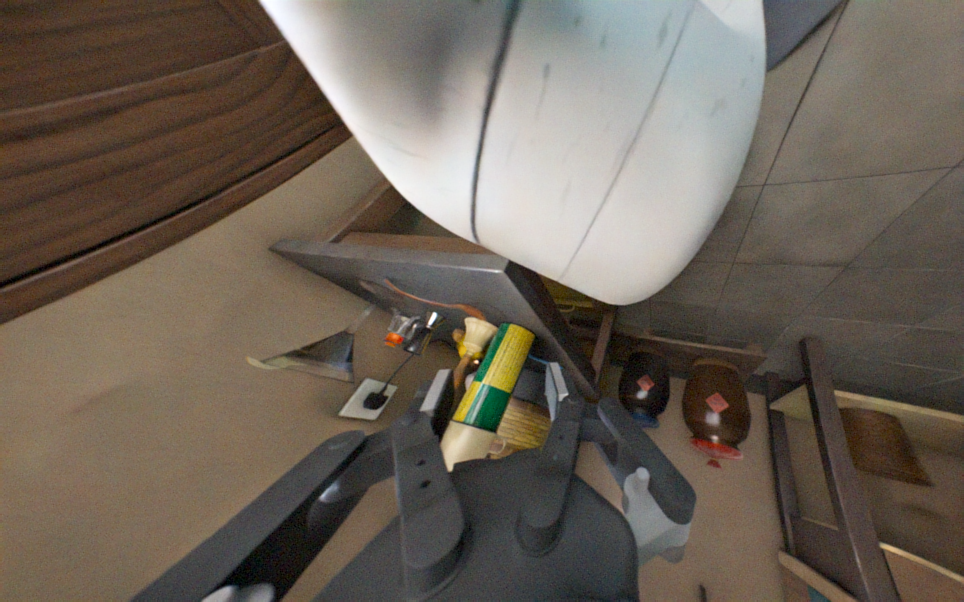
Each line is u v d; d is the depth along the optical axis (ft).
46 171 1.315
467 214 0.241
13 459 1.347
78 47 1.382
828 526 3.536
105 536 1.522
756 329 4.102
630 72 0.184
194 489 1.669
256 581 0.252
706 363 4.767
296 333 1.865
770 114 1.865
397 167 0.215
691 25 0.201
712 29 0.210
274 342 1.790
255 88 1.681
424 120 0.183
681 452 5.053
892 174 2.036
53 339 1.345
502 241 0.264
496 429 1.540
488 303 1.572
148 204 1.450
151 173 1.453
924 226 2.292
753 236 2.694
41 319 1.326
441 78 0.173
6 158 1.276
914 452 3.526
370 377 2.294
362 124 0.187
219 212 1.583
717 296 3.653
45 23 1.348
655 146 0.197
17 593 1.429
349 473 0.330
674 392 5.642
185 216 1.511
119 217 1.407
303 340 1.899
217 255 1.589
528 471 0.315
